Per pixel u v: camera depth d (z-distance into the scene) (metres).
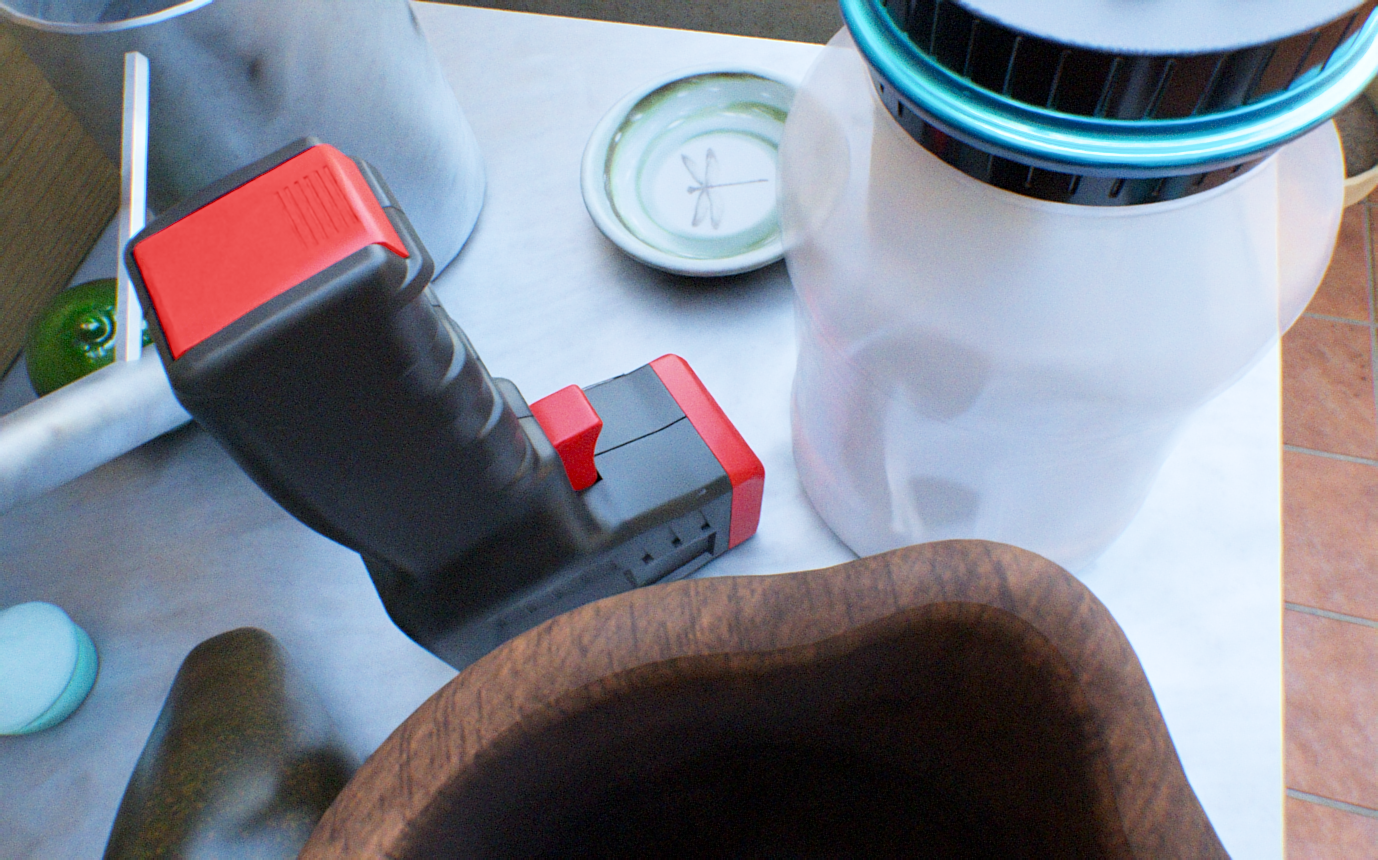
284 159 0.156
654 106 0.371
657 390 0.273
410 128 0.320
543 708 0.107
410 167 0.325
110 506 0.330
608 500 0.249
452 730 0.106
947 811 0.179
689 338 0.339
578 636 0.108
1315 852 0.971
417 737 0.106
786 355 0.331
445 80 0.349
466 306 0.356
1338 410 1.196
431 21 0.435
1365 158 1.113
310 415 0.159
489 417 0.192
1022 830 0.129
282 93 0.277
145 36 0.250
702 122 0.374
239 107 0.274
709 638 0.106
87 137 0.377
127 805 0.222
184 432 0.342
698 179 0.362
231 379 0.144
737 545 0.300
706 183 0.361
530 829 0.145
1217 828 0.249
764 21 0.467
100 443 0.210
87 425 0.206
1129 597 0.280
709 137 0.372
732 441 0.266
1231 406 0.305
